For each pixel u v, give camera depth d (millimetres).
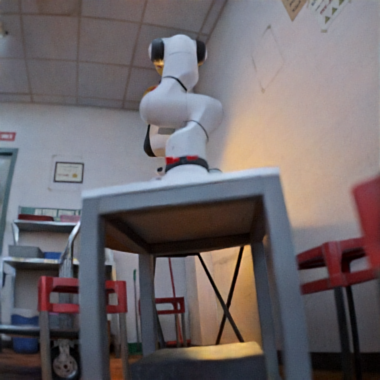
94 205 562
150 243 929
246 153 2014
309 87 1380
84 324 473
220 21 2559
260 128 1845
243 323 1885
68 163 3214
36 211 2870
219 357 528
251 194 535
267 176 543
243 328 1878
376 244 304
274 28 1678
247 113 2019
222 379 479
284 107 1594
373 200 316
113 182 3311
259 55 1865
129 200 559
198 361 502
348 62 1112
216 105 872
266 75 1781
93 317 477
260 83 1853
